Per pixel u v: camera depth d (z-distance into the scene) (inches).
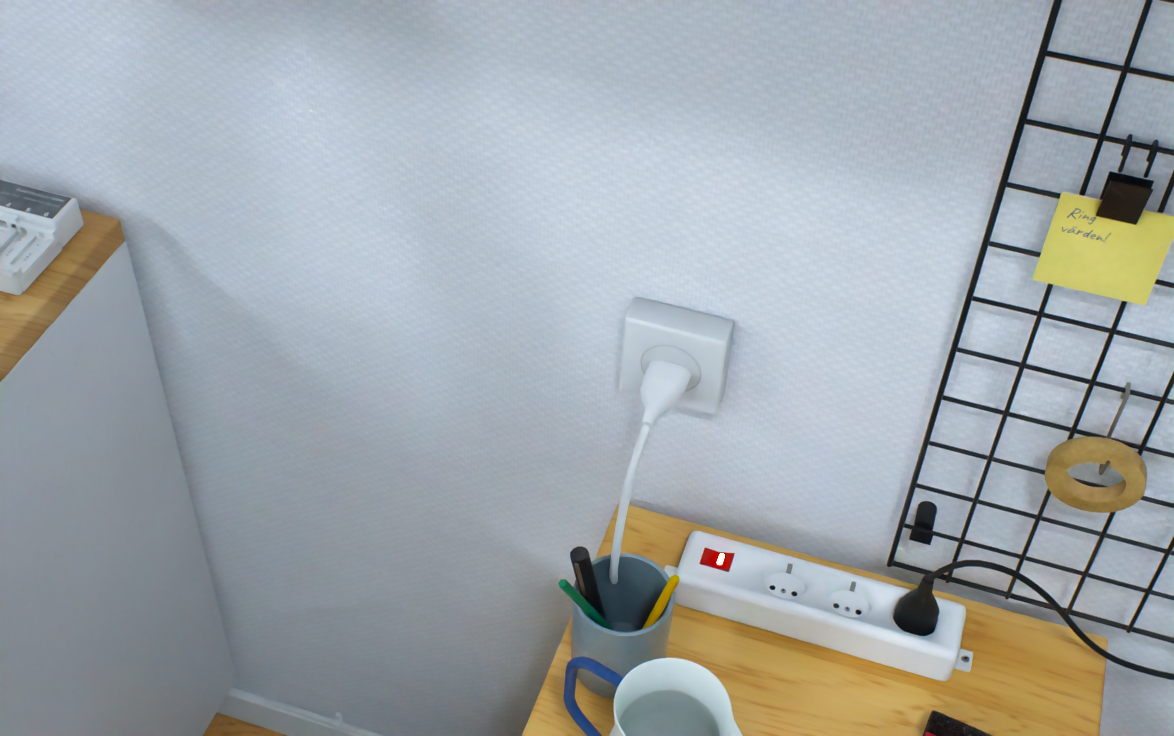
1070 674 47.72
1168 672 49.95
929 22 36.29
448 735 69.44
